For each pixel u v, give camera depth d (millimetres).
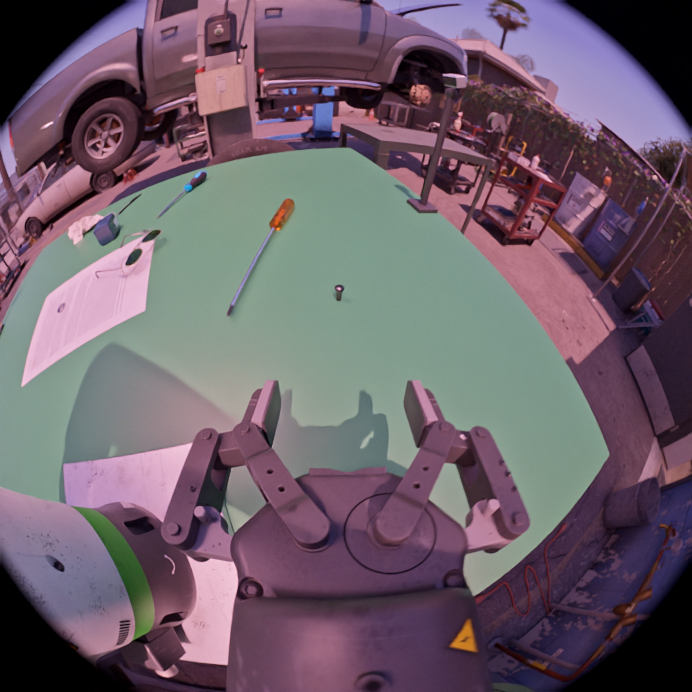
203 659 73
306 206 508
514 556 175
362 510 75
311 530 61
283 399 272
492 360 321
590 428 263
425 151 845
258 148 1033
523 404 285
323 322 333
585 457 238
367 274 391
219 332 312
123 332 298
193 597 121
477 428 108
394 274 397
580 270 2087
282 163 696
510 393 294
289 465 233
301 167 670
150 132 1792
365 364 304
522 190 1533
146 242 373
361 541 65
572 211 2206
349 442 252
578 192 1972
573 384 307
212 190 570
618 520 559
